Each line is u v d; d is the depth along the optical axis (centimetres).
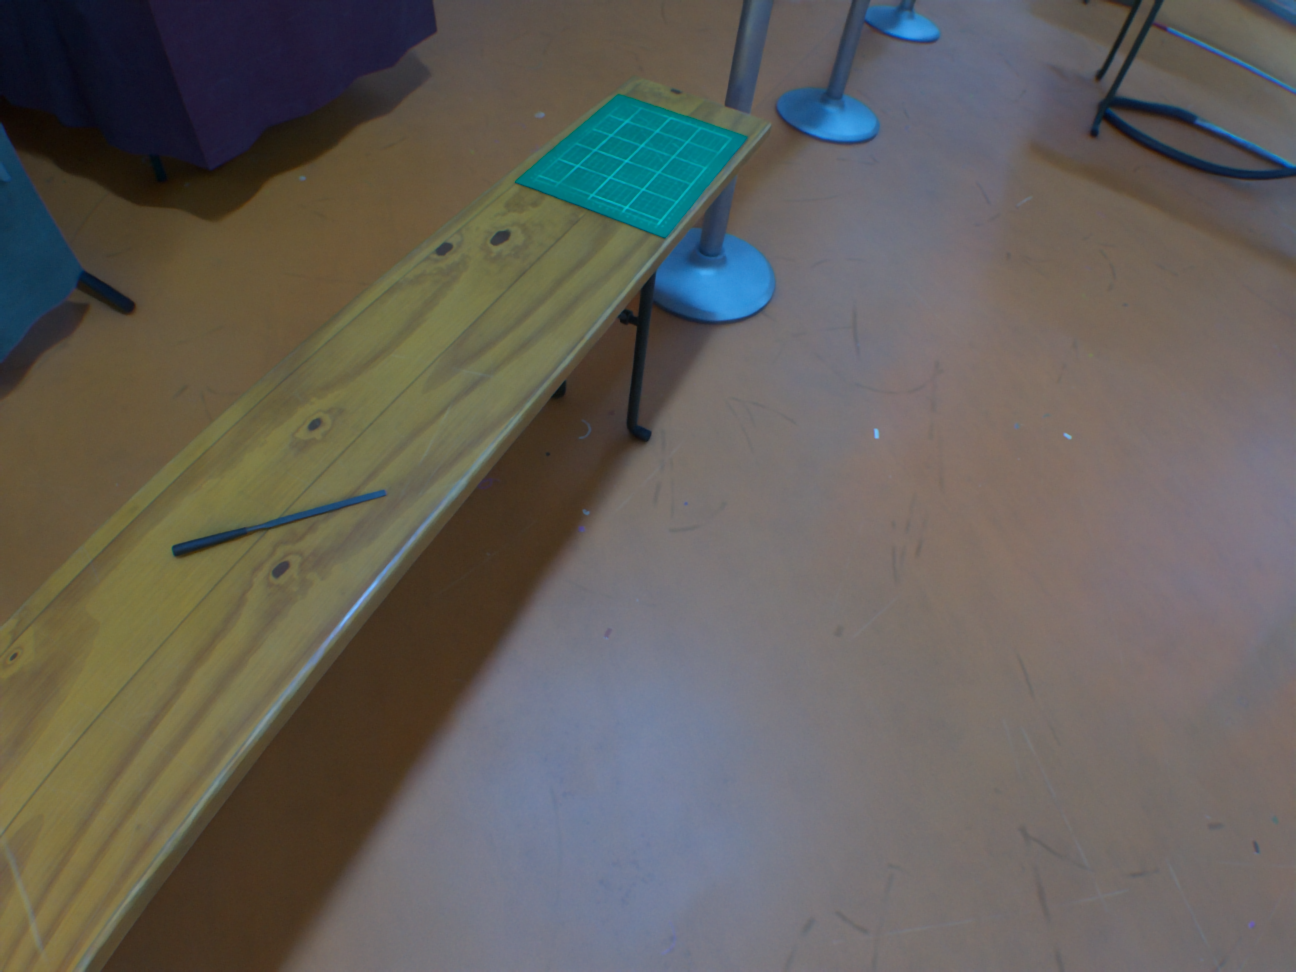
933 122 219.1
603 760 96.5
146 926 77.2
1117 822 97.7
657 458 128.0
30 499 108.7
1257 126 270.4
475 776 93.4
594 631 107.3
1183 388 157.1
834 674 107.4
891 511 126.7
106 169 163.3
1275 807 100.4
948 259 174.5
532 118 192.6
